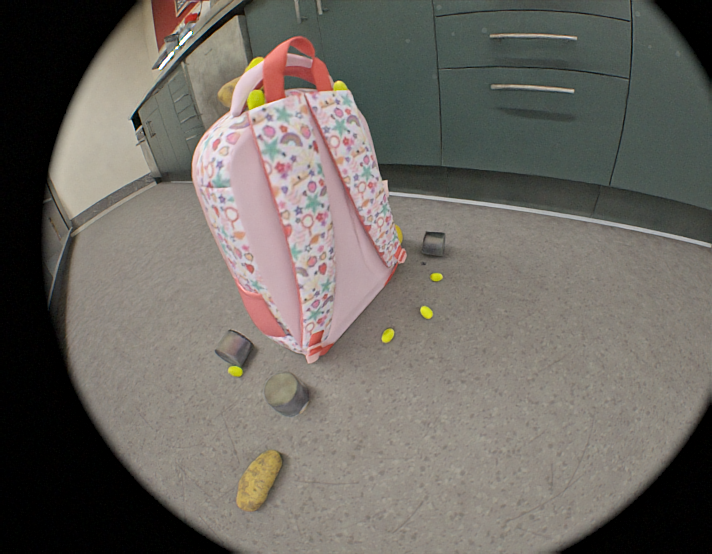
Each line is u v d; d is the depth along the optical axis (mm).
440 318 462
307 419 319
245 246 258
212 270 673
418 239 695
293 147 249
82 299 585
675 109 347
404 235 720
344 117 302
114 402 288
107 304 559
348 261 412
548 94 501
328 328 371
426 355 400
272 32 695
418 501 217
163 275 677
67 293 625
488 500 205
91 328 460
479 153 673
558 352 361
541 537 145
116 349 409
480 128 631
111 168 1997
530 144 593
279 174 242
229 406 331
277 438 292
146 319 504
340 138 303
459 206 836
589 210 659
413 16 521
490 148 650
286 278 307
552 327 405
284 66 224
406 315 478
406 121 714
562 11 371
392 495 226
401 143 764
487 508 196
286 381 329
